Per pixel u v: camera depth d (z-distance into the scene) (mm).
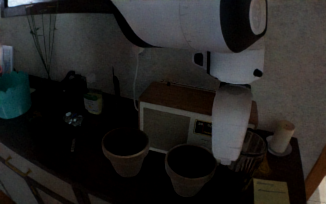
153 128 574
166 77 819
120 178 543
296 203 468
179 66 780
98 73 920
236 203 486
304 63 611
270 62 656
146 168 580
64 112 779
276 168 585
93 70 922
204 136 540
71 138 660
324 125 671
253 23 206
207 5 193
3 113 692
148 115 558
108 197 490
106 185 519
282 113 719
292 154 636
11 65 968
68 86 765
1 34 1053
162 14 227
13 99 689
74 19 833
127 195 499
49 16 869
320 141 703
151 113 553
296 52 606
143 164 592
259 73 291
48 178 608
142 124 580
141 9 240
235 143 284
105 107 825
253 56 289
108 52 853
